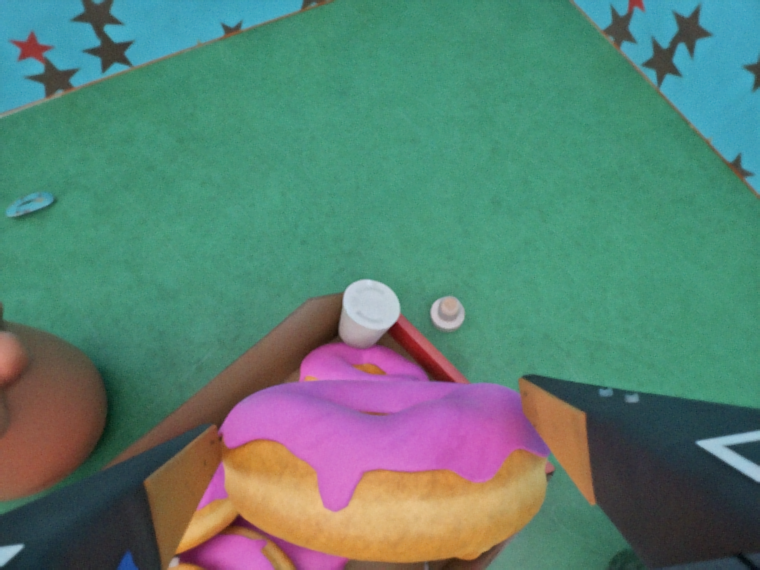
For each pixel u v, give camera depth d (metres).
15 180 0.548
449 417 0.127
